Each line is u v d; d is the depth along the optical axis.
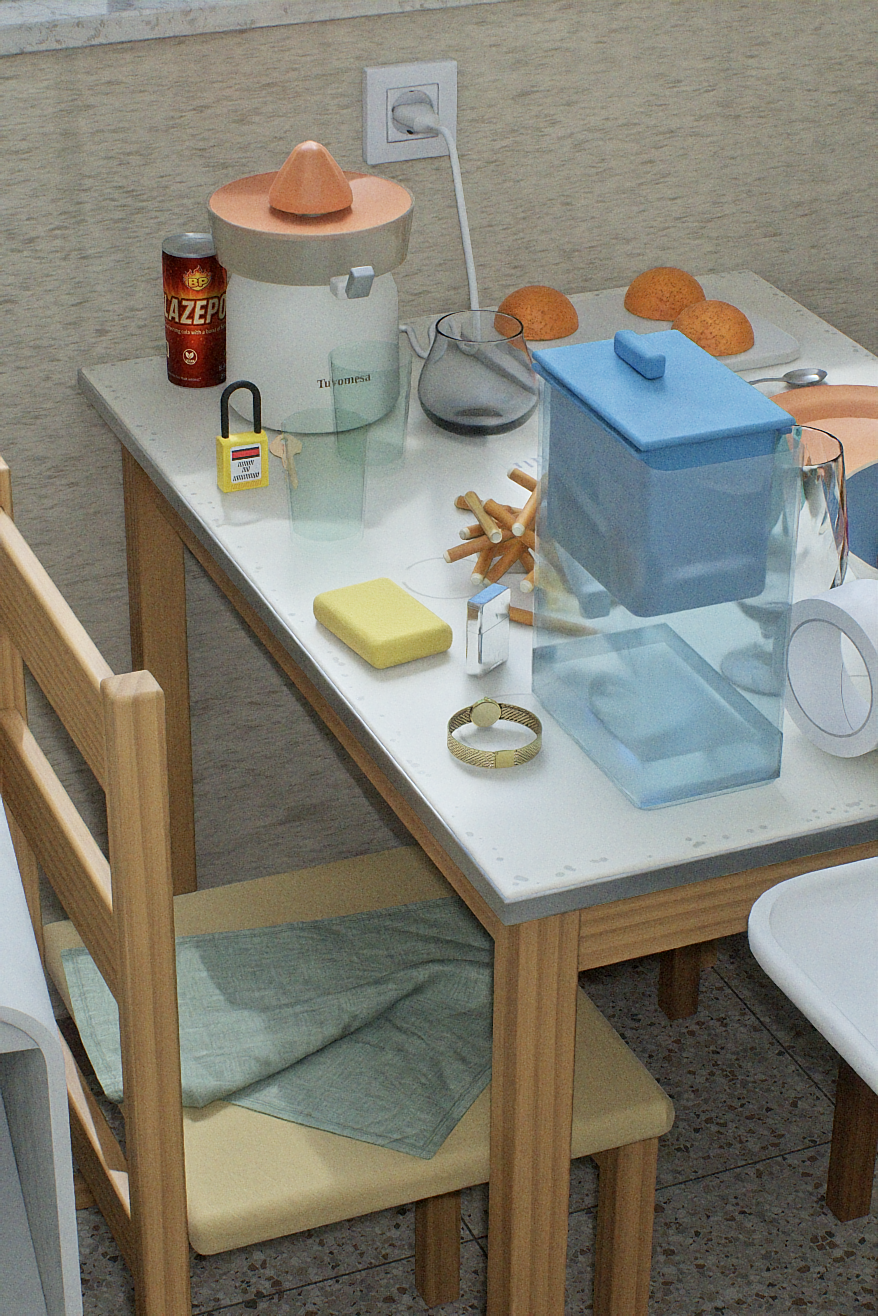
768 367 2.397
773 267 2.630
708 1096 2.703
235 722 2.618
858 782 1.786
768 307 2.522
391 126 2.395
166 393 2.335
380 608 1.946
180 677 2.482
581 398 1.713
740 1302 2.442
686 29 2.480
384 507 2.142
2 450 2.399
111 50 2.278
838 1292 2.454
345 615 1.938
